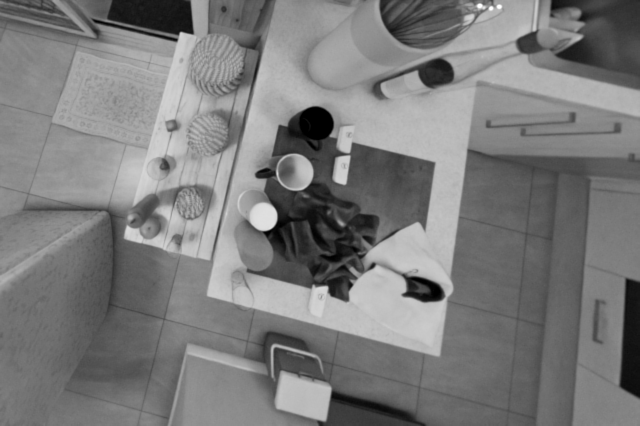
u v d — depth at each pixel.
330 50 0.460
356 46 0.391
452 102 0.558
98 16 1.521
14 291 0.666
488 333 1.316
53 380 0.814
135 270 1.355
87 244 1.070
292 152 0.545
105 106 1.452
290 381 1.052
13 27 1.514
